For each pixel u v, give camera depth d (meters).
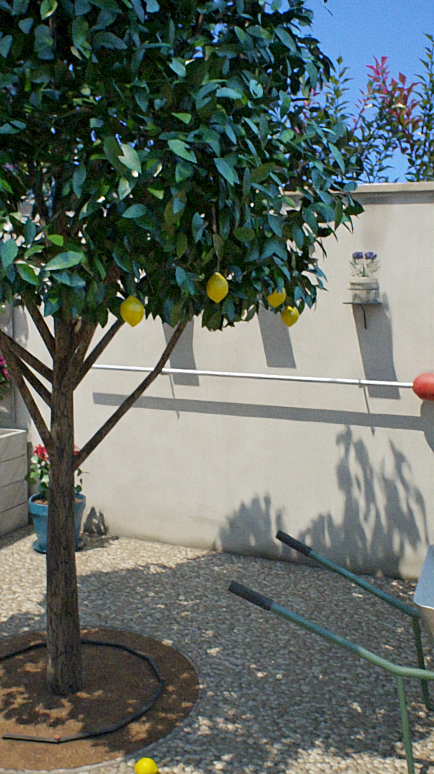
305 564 4.147
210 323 2.365
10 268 1.769
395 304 3.815
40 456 4.218
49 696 2.779
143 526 4.501
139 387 2.666
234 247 2.239
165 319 2.280
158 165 1.864
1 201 1.941
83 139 2.274
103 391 4.502
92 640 3.190
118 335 4.423
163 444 4.391
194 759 2.423
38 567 4.053
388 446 3.907
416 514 3.892
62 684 2.780
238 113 2.206
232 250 2.243
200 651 3.144
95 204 1.862
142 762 2.319
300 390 4.049
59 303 1.830
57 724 2.603
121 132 2.178
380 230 3.802
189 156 1.735
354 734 2.573
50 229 1.857
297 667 3.023
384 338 3.854
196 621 3.426
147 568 4.063
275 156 2.146
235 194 2.072
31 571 3.995
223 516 4.299
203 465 4.311
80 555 4.244
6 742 2.496
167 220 1.827
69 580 2.741
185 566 4.100
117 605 3.585
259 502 4.208
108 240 2.095
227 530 4.300
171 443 4.371
